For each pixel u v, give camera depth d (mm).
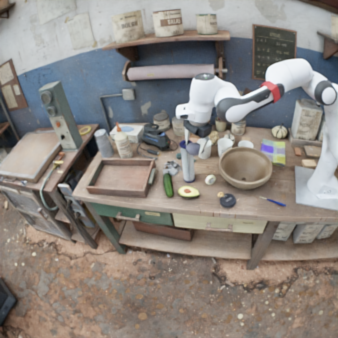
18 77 1582
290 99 1338
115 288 1605
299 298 1325
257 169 1175
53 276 1677
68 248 1893
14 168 1450
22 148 1654
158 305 1482
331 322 1054
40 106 1823
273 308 1324
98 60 1413
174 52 1296
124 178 1282
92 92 1633
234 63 1266
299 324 1157
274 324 1222
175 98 1556
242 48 1176
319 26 873
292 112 1404
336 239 1408
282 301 1348
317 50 1007
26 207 2323
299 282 1428
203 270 1667
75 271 1723
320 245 1414
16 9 999
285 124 1492
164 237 1688
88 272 1717
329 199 990
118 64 1422
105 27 1208
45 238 1996
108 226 1523
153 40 999
